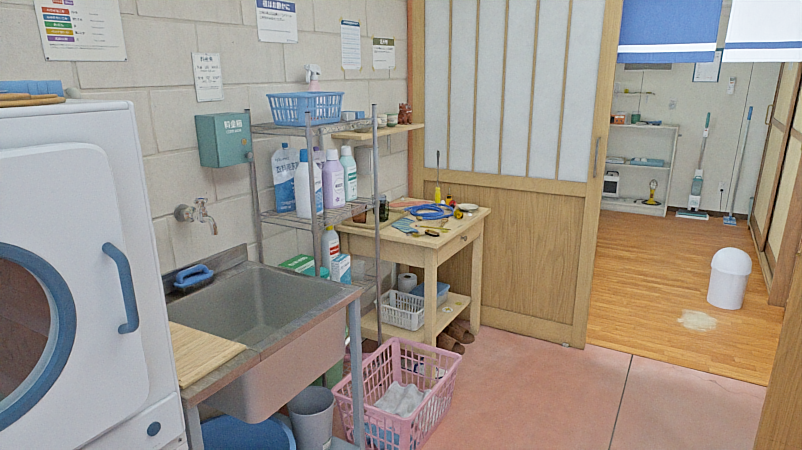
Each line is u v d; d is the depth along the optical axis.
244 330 1.869
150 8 1.483
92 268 0.802
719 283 3.126
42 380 0.761
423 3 2.634
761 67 4.596
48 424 0.777
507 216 2.717
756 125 4.726
